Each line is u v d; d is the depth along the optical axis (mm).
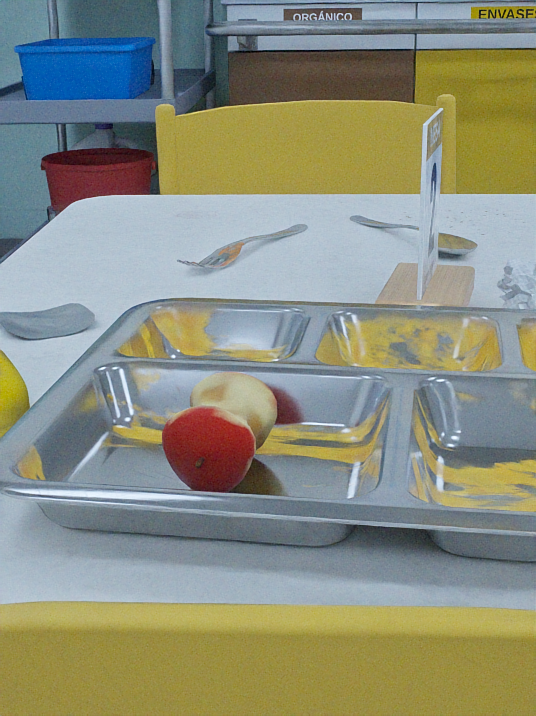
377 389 496
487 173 2474
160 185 1327
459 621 250
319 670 258
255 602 371
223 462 432
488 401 492
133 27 2913
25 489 391
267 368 510
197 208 1019
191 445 432
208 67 2821
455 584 380
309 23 2156
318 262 817
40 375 590
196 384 515
